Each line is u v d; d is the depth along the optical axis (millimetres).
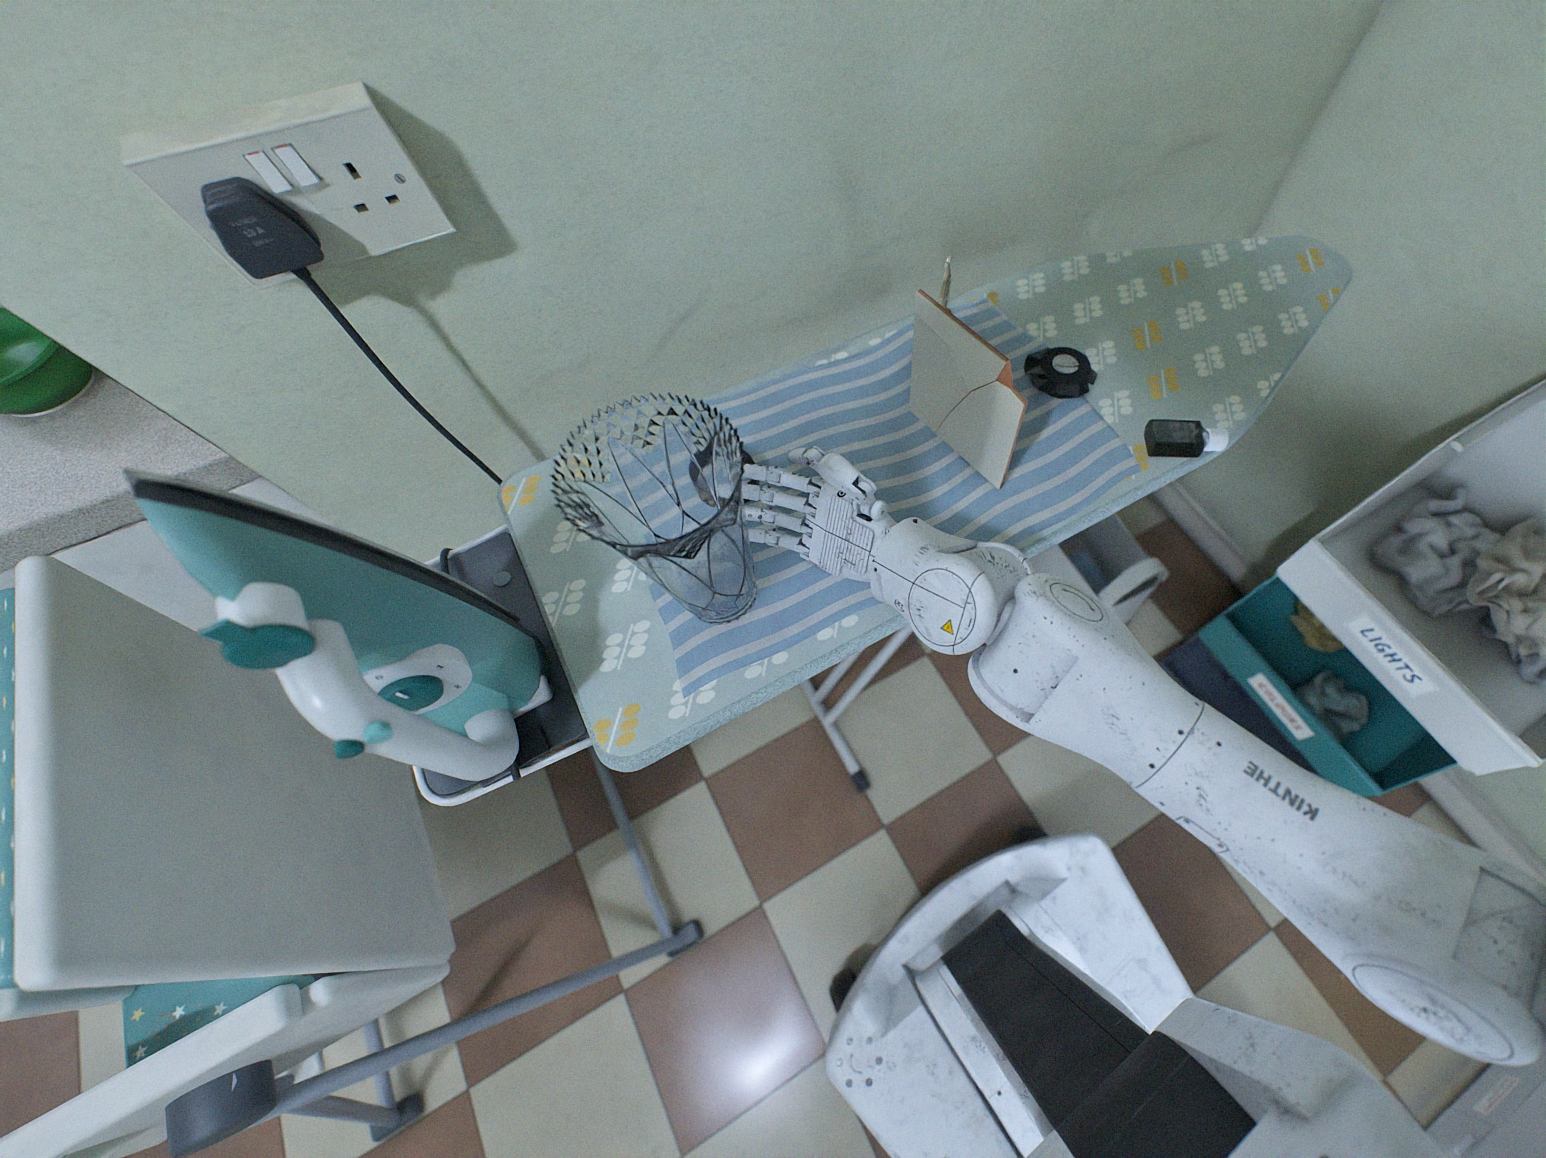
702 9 473
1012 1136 724
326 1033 657
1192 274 797
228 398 513
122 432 615
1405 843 349
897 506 627
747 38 503
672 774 1359
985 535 614
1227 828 373
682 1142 1085
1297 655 1217
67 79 351
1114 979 884
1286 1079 324
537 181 506
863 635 566
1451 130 852
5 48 333
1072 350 688
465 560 608
